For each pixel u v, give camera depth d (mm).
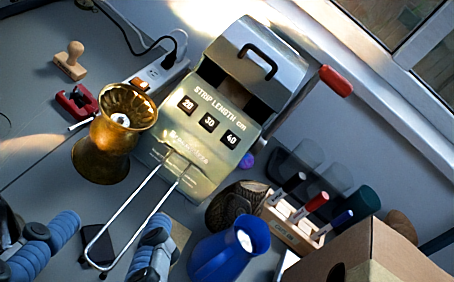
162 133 569
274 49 619
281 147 854
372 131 838
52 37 695
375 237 435
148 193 600
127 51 797
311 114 872
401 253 441
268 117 589
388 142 837
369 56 841
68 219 210
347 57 800
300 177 631
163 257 169
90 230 492
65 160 551
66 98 601
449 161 777
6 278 140
